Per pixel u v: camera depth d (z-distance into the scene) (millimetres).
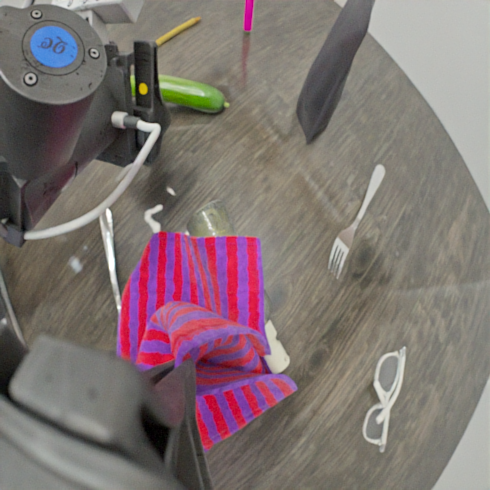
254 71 366
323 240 333
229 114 347
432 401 315
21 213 96
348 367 311
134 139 186
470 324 346
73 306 280
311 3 419
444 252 359
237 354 234
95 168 313
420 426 307
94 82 76
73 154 125
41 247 284
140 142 196
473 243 375
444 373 325
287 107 361
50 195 114
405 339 326
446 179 386
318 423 295
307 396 299
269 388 253
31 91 51
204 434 237
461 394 323
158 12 373
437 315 339
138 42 143
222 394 261
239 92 356
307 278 323
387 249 344
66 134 80
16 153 66
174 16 374
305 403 298
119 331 250
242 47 373
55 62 60
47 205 115
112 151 187
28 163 74
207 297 287
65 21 63
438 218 368
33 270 277
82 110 78
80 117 81
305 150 352
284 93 365
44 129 66
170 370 108
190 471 71
